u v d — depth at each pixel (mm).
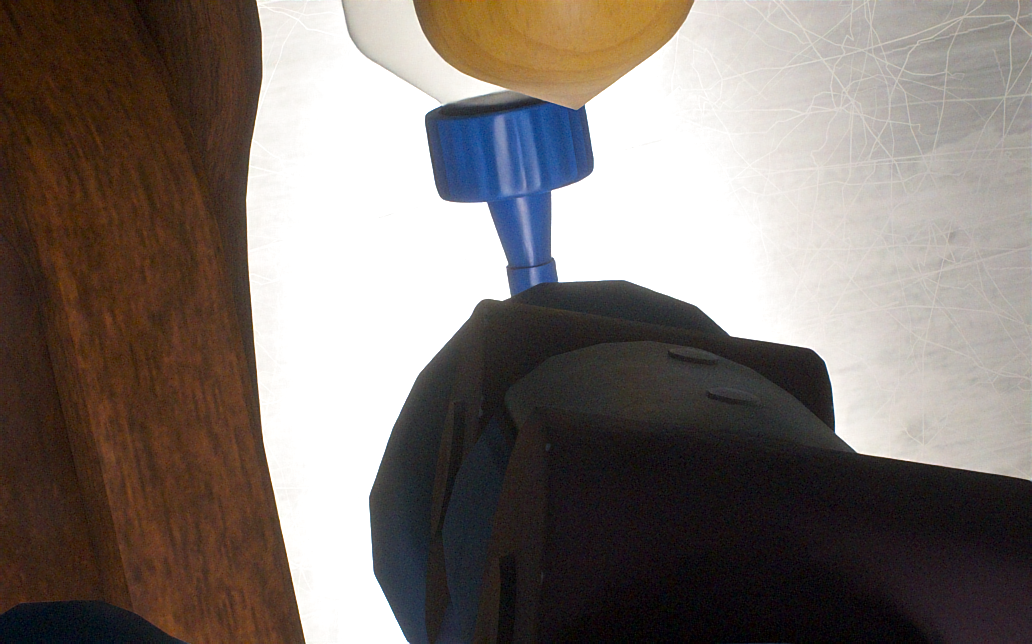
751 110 621
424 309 624
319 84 611
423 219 619
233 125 364
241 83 364
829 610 87
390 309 623
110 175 307
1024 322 636
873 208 628
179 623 312
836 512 89
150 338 308
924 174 627
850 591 87
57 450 344
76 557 348
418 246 621
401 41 611
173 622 312
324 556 634
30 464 342
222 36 357
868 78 621
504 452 111
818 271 630
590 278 625
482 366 121
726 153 622
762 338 632
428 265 622
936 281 632
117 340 306
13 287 335
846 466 92
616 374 111
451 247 621
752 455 91
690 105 619
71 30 313
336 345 624
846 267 630
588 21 279
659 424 93
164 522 311
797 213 626
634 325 126
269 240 617
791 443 95
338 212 617
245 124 371
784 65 619
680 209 624
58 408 343
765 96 620
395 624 638
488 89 615
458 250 622
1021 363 638
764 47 618
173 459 311
